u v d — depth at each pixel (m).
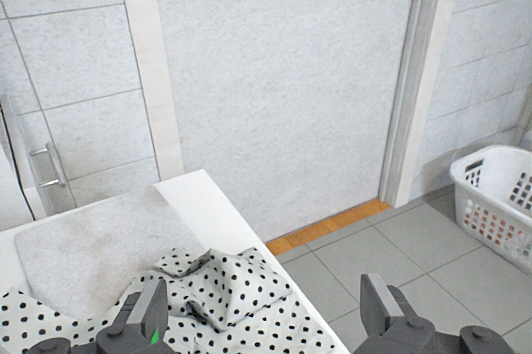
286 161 1.673
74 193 1.223
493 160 1.964
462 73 1.766
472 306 1.605
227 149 1.509
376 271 1.733
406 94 1.736
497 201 1.660
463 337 0.146
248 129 1.509
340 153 1.796
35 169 0.979
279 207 1.785
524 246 1.670
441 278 1.704
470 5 1.593
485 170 1.972
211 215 0.711
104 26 1.045
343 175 1.876
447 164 2.052
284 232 1.881
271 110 1.515
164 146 1.273
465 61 1.737
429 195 2.090
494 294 1.645
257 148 1.571
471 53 1.730
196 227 0.689
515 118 2.122
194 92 1.340
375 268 1.745
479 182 1.984
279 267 0.623
